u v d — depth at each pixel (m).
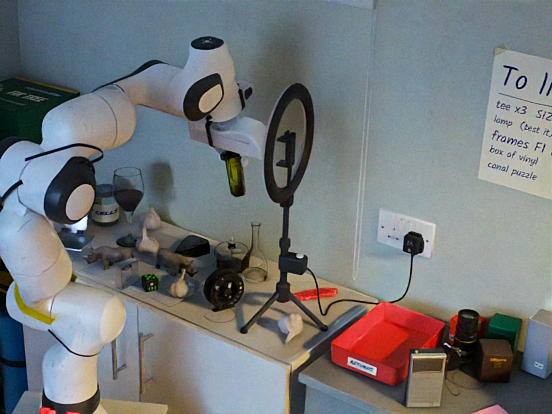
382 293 2.413
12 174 1.701
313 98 2.352
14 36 2.904
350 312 2.340
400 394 2.034
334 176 2.388
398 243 2.327
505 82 2.046
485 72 2.067
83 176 1.684
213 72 1.984
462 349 2.131
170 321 2.285
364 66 2.239
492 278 2.214
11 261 1.737
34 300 1.833
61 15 2.781
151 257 2.562
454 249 2.250
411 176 2.257
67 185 1.662
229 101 2.053
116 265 2.384
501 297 2.215
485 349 2.071
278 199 2.106
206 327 2.252
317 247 2.489
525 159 2.073
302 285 2.455
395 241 2.330
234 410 2.251
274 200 2.097
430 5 2.093
